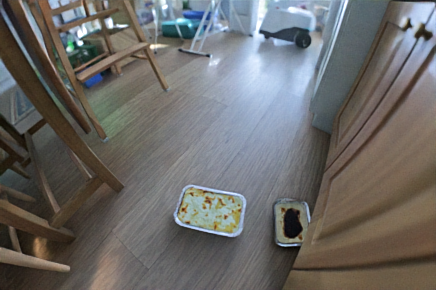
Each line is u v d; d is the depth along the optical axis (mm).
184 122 832
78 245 430
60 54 477
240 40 1719
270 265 415
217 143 740
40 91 246
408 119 158
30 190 548
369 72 364
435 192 84
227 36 1830
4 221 223
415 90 153
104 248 437
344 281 141
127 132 796
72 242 433
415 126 140
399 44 219
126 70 1295
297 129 788
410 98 162
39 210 493
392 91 219
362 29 409
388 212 142
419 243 78
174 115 870
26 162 524
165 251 450
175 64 1301
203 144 738
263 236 478
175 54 1460
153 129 805
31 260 264
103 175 486
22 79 206
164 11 2040
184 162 677
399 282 75
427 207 86
